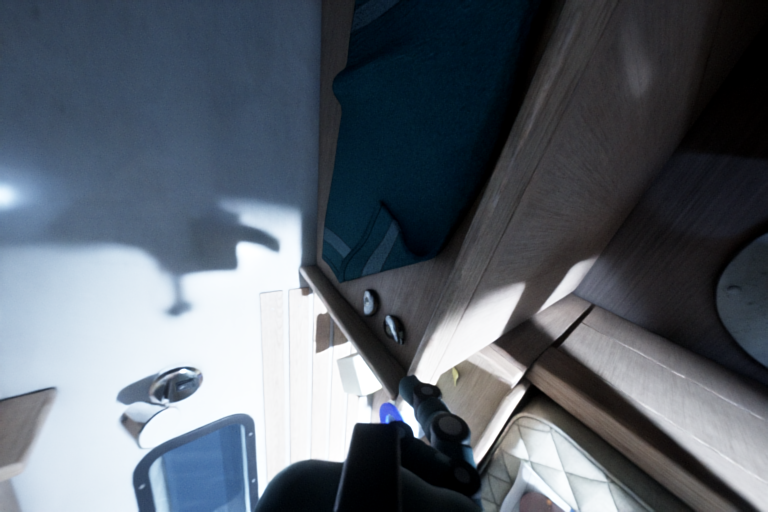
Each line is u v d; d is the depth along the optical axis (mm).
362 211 340
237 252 407
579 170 248
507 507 397
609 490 299
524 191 176
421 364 224
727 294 589
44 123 258
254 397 490
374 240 310
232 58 344
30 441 256
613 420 332
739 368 609
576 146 212
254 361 472
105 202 299
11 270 266
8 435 255
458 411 481
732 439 358
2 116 241
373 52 290
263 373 483
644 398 395
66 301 297
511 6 168
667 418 365
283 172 424
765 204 564
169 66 307
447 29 210
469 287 201
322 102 422
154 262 342
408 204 266
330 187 424
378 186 306
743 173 583
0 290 265
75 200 283
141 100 298
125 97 289
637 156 384
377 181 307
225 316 419
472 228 170
